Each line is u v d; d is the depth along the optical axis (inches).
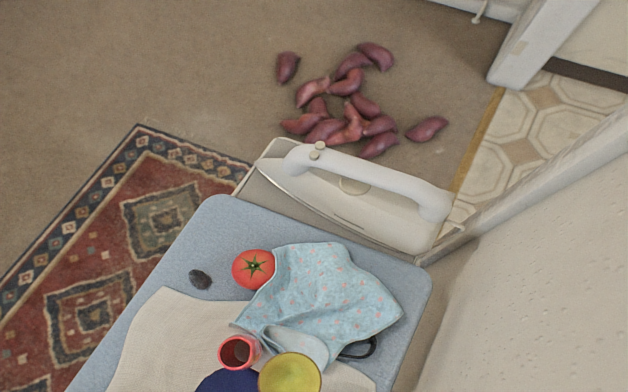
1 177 61.63
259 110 66.94
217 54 71.23
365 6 75.98
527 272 17.16
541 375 12.74
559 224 16.60
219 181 61.67
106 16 73.99
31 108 66.34
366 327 21.28
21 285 55.42
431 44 72.74
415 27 74.20
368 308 21.67
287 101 67.71
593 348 11.12
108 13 74.26
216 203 24.89
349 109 63.47
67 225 58.69
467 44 72.82
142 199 60.37
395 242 23.23
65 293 55.07
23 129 64.83
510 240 20.87
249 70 70.03
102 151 63.56
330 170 21.07
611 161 15.27
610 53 60.67
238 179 61.85
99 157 63.16
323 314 21.67
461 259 27.88
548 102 68.22
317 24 74.18
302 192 24.28
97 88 68.05
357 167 20.52
